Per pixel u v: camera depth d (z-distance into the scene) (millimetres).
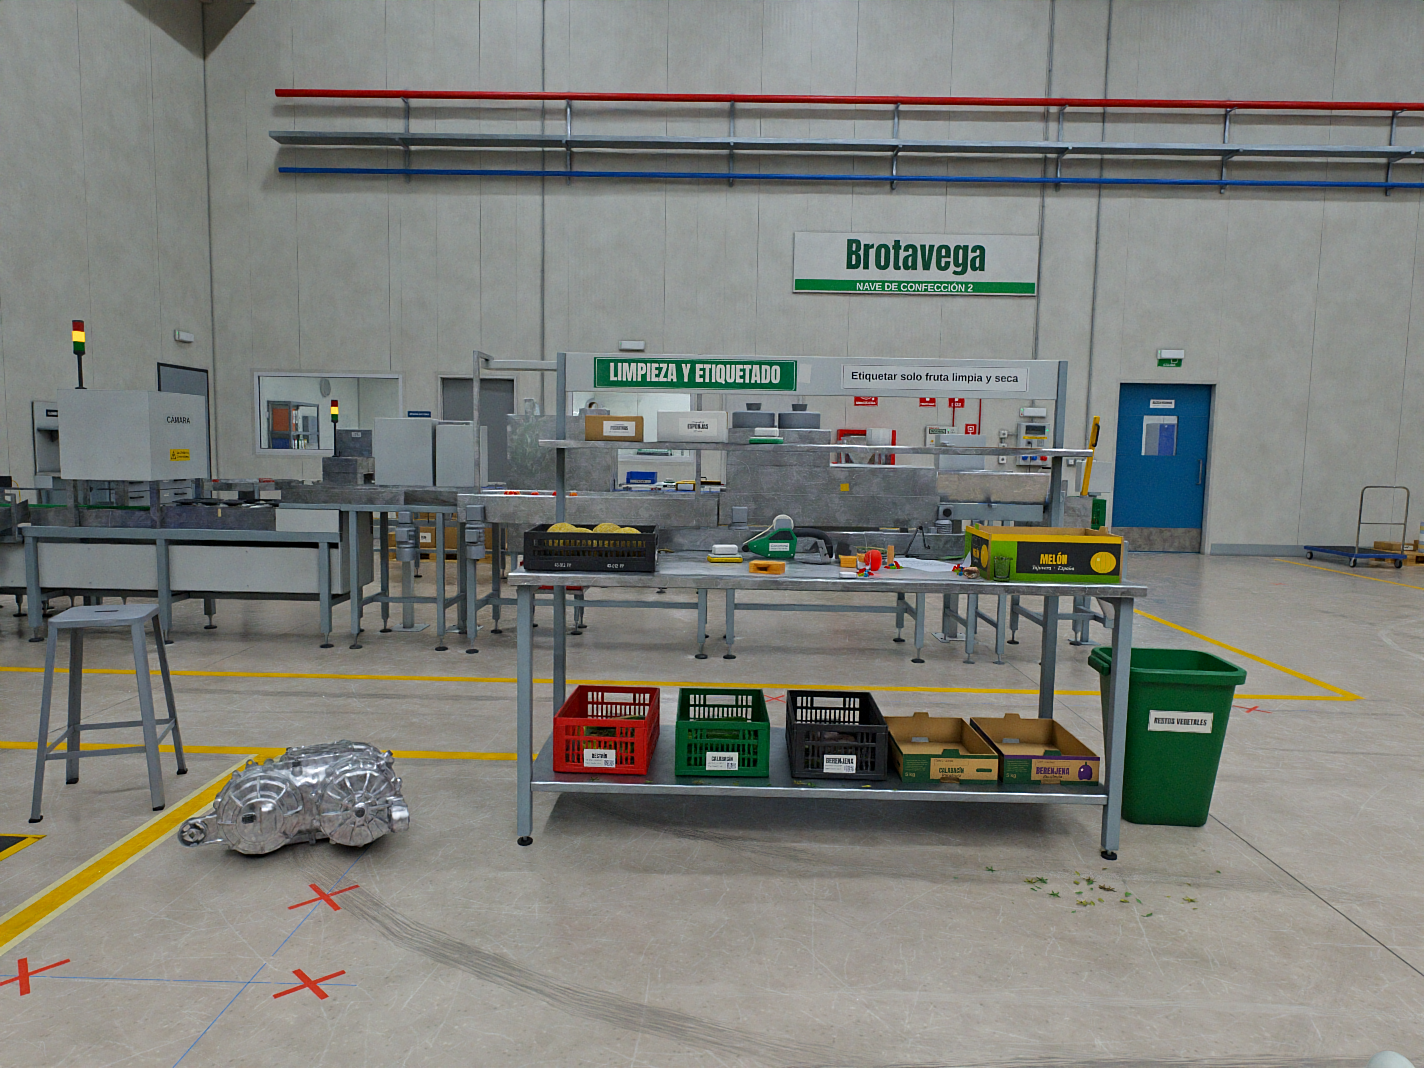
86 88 9011
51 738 3700
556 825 2943
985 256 11044
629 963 2165
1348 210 10951
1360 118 10851
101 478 5306
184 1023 1913
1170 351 11090
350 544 5347
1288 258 11015
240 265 11234
